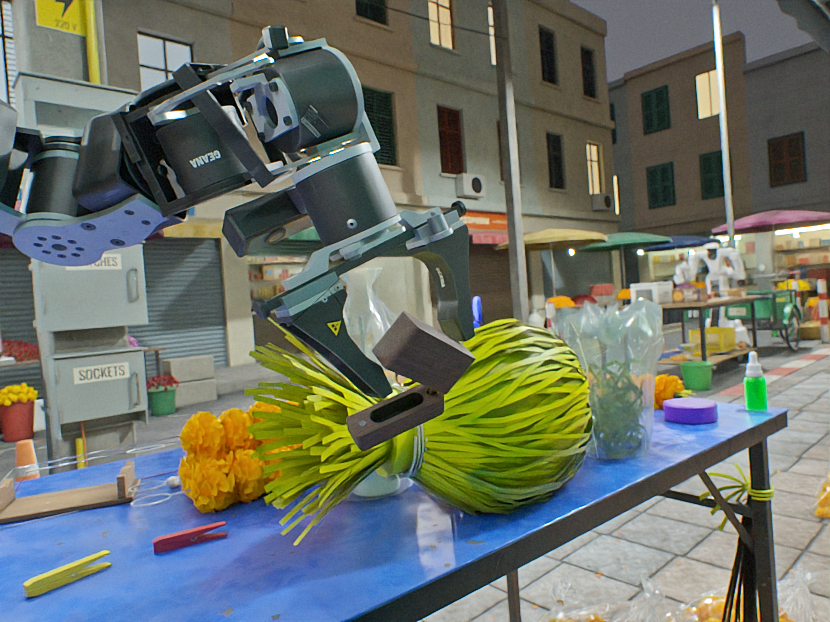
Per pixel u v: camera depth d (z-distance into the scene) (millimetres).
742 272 6656
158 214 398
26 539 643
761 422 923
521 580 1952
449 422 558
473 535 565
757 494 1005
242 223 393
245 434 739
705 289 5497
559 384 650
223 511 688
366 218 360
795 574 1859
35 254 428
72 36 1914
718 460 828
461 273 418
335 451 465
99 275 1827
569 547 2177
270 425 533
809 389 4794
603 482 691
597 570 1983
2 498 734
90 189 378
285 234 426
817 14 3180
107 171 376
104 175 377
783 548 2042
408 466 558
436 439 555
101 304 1828
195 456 717
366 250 391
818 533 2151
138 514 699
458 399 567
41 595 505
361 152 361
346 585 482
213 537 602
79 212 403
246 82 341
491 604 1815
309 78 343
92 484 846
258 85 351
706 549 2078
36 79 1716
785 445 3273
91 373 1809
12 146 381
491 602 1827
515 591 1505
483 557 523
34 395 5151
